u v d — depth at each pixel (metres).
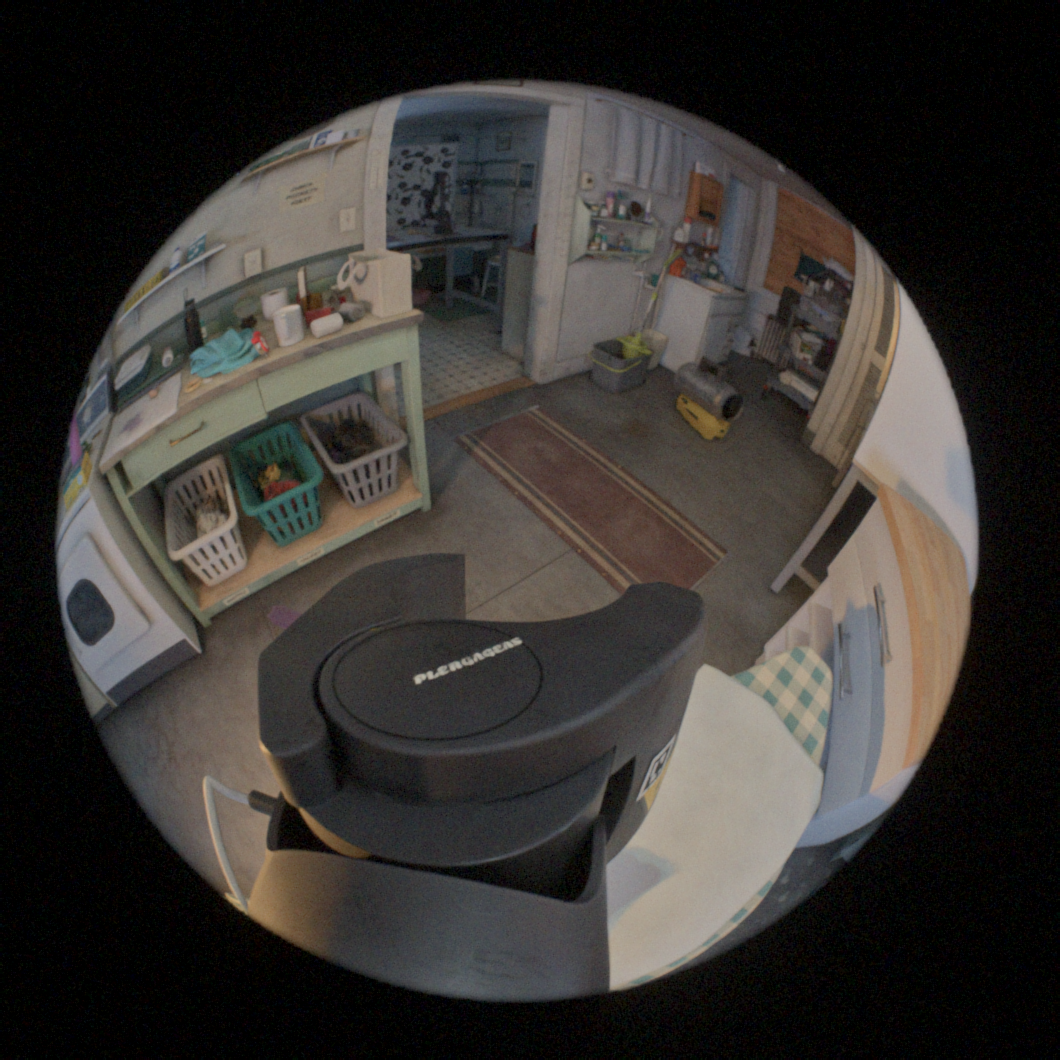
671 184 1.893
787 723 0.438
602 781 0.062
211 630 1.356
